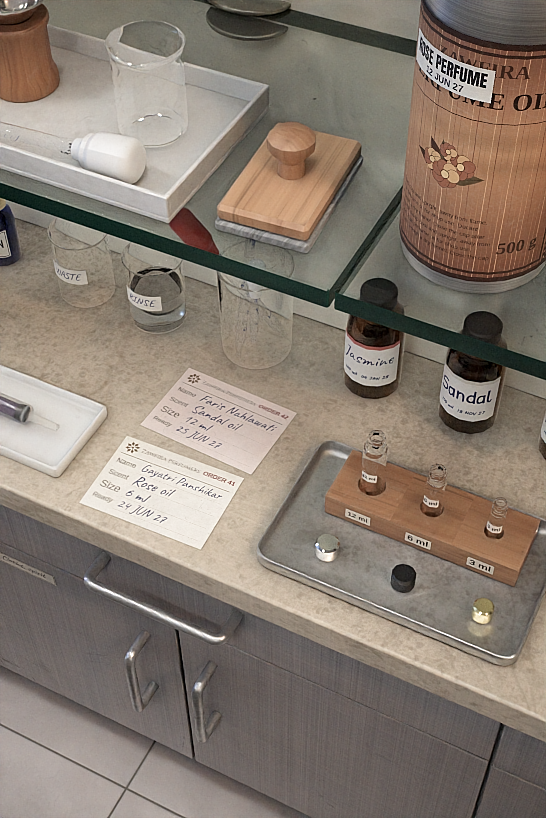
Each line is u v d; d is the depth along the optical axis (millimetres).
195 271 1031
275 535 847
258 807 1232
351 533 848
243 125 681
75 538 972
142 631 1035
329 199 629
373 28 774
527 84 495
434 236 572
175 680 1081
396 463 877
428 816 1028
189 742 1173
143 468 892
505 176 532
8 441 909
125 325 1001
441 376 958
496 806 952
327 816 1138
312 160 646
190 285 1035
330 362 969
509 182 535
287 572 817
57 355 977
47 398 939
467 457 899
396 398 941
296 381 955
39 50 693
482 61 491
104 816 1227
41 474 890
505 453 901
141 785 1249
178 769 1261
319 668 929
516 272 580
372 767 1011
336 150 652
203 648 1004
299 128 620
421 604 807
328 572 825
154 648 1052
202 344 984
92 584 943
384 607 792
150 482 883
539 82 495
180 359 973
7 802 1237
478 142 521
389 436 914
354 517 846
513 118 508
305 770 1084
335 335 991
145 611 927
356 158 657
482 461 896
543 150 525
